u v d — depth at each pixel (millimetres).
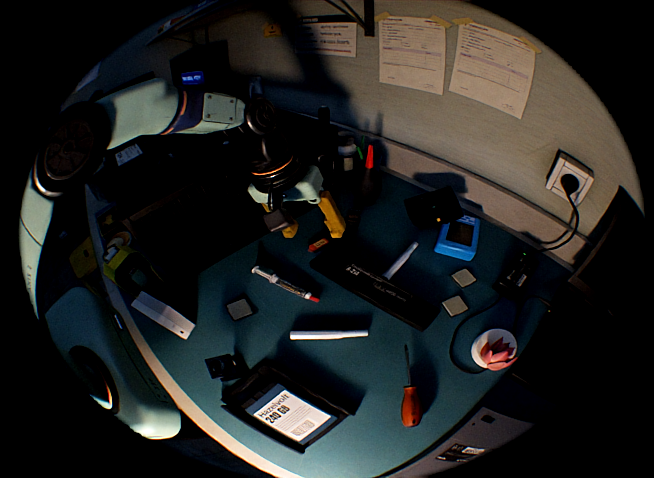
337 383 309
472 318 371
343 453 220
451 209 452
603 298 299
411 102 510
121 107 120
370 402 286
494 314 372
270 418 255
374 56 473
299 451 212
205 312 386
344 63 537
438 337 353
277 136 291
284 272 444
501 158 454
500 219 522
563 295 354
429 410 268
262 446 225
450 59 371
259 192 348
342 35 466
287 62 645
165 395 198
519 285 376
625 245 248
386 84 515
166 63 854
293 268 449
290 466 195
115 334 219
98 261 453
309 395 290
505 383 279
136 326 356
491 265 442
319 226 518
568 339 287
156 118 153
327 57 551
